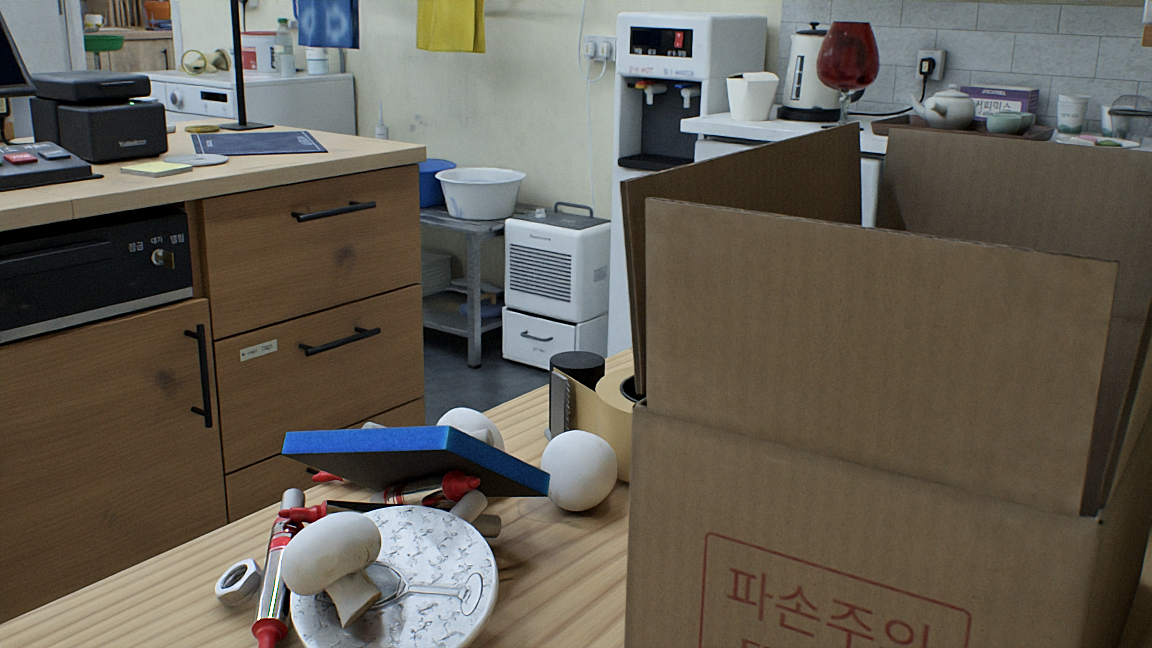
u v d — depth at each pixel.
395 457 0.597
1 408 1.498
